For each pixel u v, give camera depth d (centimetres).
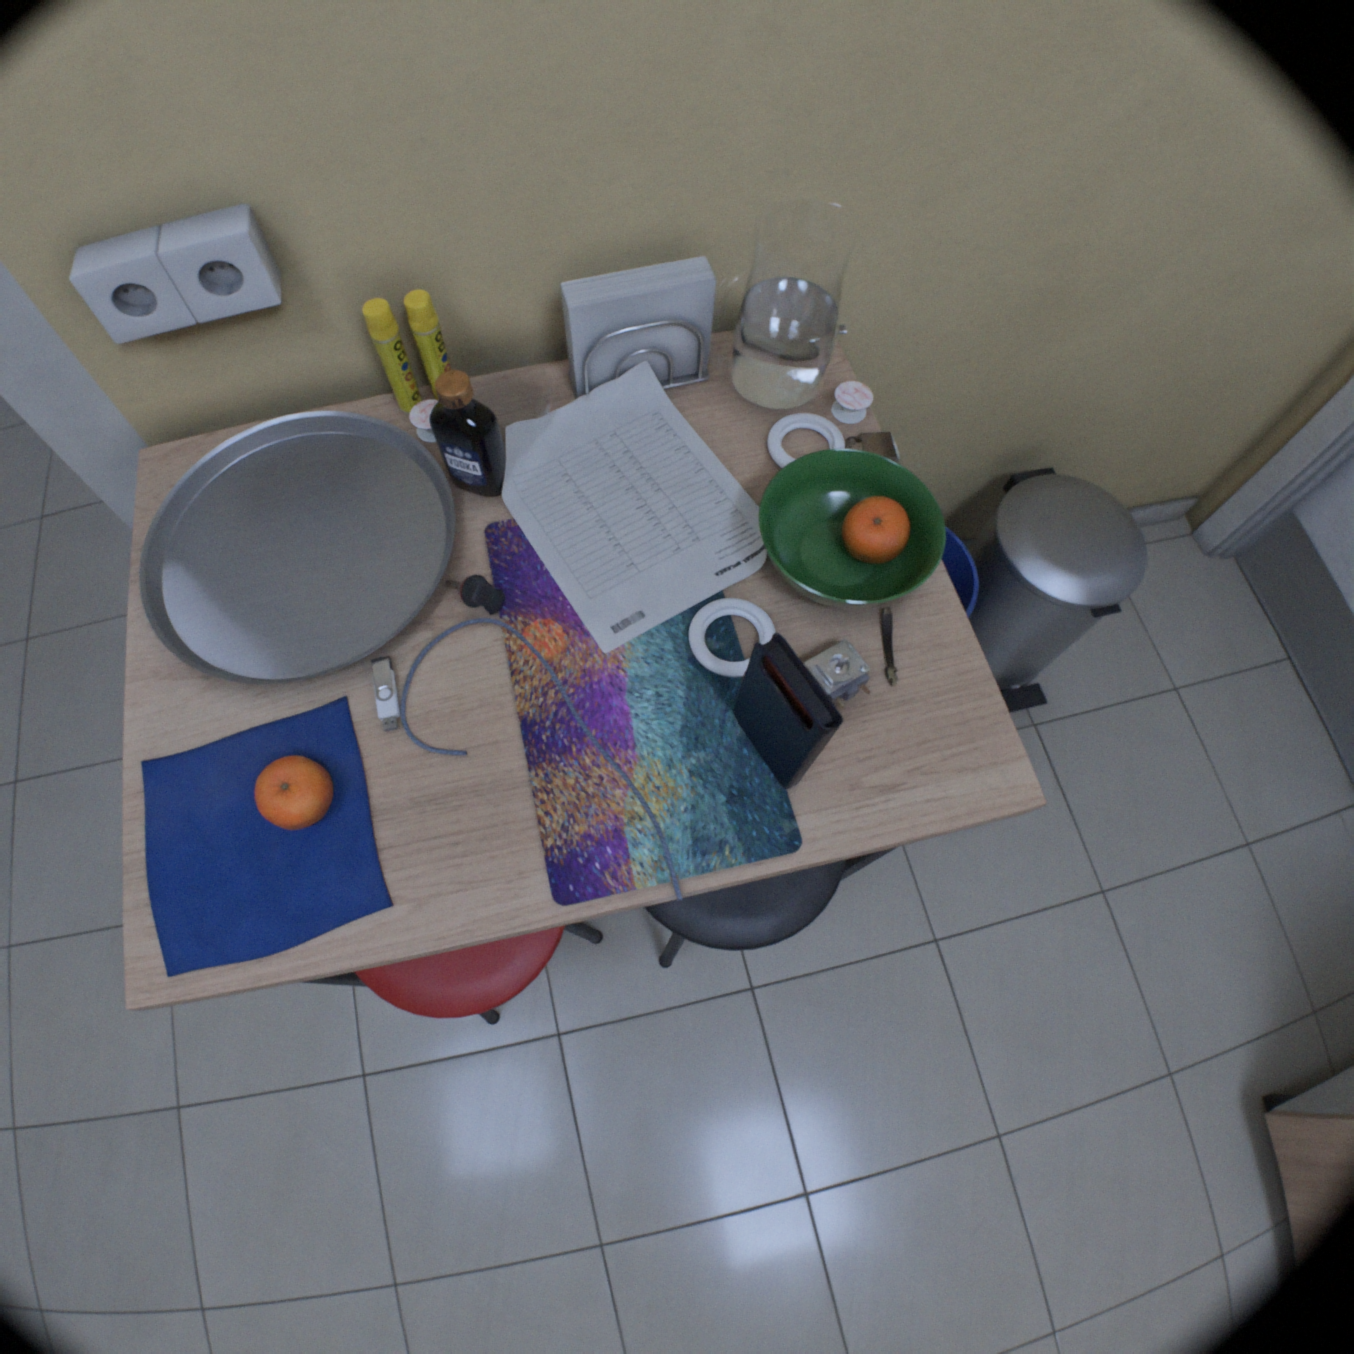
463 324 81.2
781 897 91.0
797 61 62.0
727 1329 109.2
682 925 90.5
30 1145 119.3
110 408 79.1
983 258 87.1
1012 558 118.4
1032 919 132.7
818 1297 110.7
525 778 67.3
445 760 68.1
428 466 79.2
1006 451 127.2
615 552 75.7
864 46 61.6
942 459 125.5
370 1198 117.4
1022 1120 119.9
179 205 61.5
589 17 55.7
